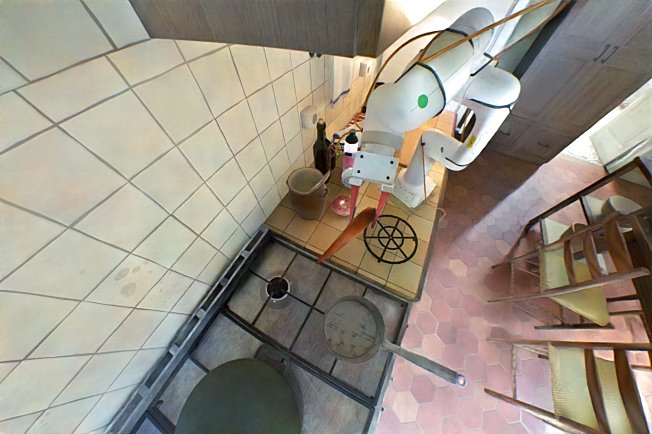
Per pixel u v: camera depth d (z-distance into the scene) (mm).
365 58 931
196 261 473
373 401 420
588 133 2647
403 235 675
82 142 212
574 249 1420
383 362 495
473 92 344
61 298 245
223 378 358
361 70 922
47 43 160
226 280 557
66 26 166
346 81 726
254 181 565
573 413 690
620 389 551
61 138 195
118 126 238
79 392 307
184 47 268
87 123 210
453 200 1890
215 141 391
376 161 322
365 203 752
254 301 584
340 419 430
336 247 349
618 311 1204
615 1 1102
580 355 800
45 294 228
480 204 1862
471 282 1442
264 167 581
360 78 984
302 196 578
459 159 482
